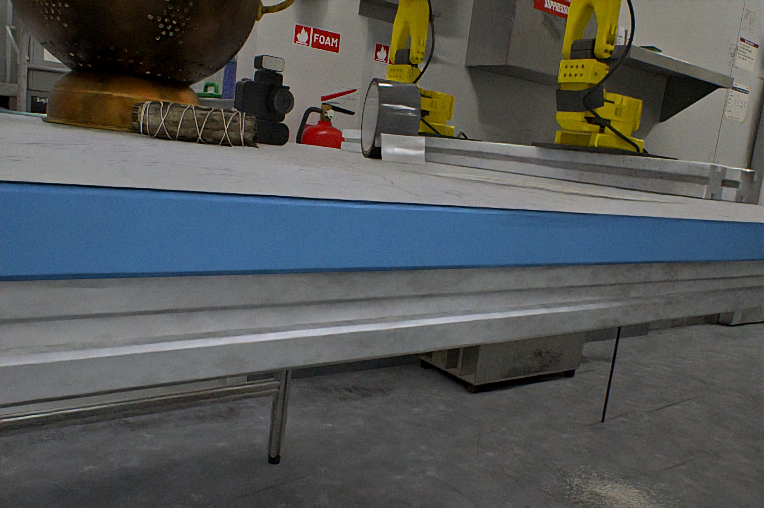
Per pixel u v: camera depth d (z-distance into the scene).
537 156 0.917
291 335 0.190
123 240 0.145
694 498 1.749
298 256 0.174
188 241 0.154
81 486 1.460
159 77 0.660
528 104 2.666
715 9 3.389
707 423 2.314
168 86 0.664
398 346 0.216
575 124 0.842
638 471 1.870
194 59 0.654
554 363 2.553
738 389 2.753
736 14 3.511
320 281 0.192
